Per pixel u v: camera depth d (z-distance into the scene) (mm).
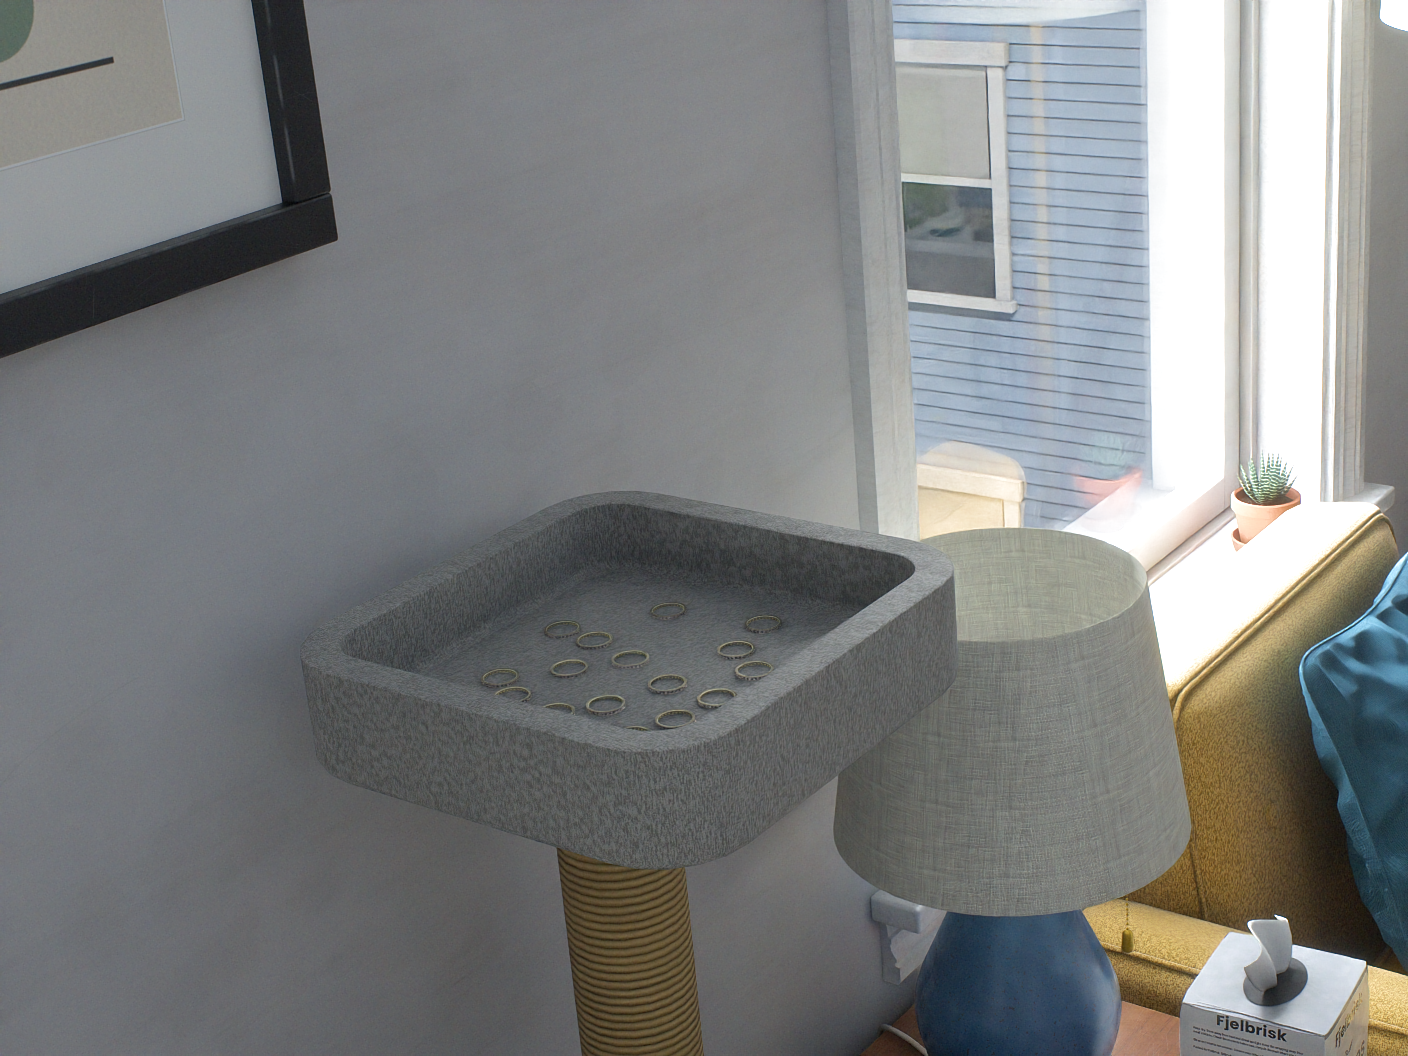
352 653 1283
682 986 1448
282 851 1359
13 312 1116
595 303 1518
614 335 1539
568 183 1476
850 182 1724
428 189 1372
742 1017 1804
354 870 1412
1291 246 2565
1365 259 2594
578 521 1430
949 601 1285
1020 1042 1711
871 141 1721
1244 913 2067
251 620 1309
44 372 1166
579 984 1450
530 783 1160
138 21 1164
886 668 1236
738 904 1774
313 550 1341
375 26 1316
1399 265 2747
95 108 1151
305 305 1305
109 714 1235
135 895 1270
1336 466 2656
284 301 1292
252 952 1351
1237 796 2042
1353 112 2520
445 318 1402
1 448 1152
